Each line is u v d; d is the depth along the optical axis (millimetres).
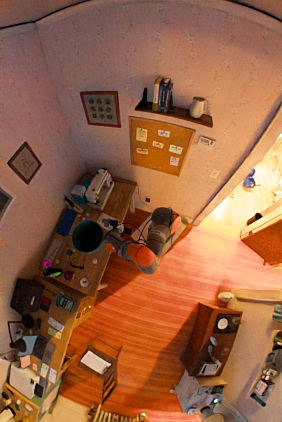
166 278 1940
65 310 1108
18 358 771
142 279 1936
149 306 1775
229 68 454
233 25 225
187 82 630
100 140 1294
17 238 982
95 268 1308
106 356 1134
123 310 1749
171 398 1052
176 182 1529
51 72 680
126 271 1983
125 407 966
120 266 2012
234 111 674
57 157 1224
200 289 1857
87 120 1076
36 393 569
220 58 425
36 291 1059
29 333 950
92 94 840
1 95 455
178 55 493
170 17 292
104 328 1627
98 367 1056
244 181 2605
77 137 1324
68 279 1199
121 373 1308
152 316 1713
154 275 1960
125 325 1656
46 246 1410
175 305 1773
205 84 601
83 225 1311
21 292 935
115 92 797
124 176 1732
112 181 1623
